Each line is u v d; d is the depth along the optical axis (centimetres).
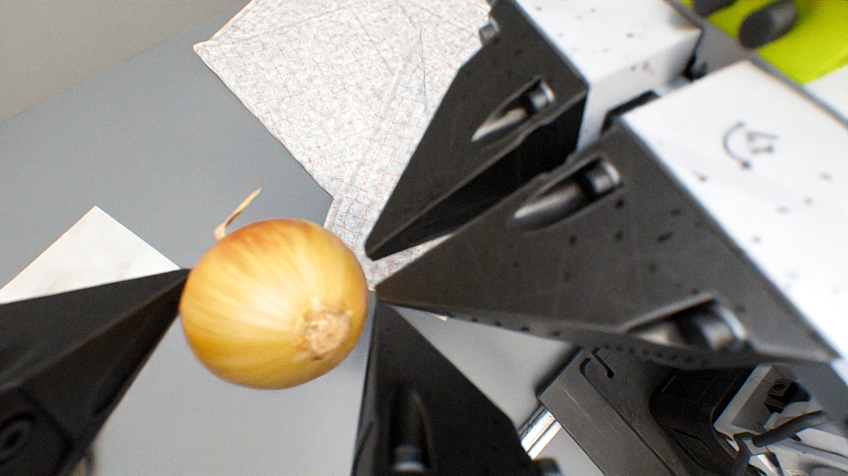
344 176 37.8
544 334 6.9
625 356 31.6
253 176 38.2
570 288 5.3
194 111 40.0
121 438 30.0
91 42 48.7
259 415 31.3
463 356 34.1
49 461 5.8
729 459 24.3
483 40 7.9
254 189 37.7
